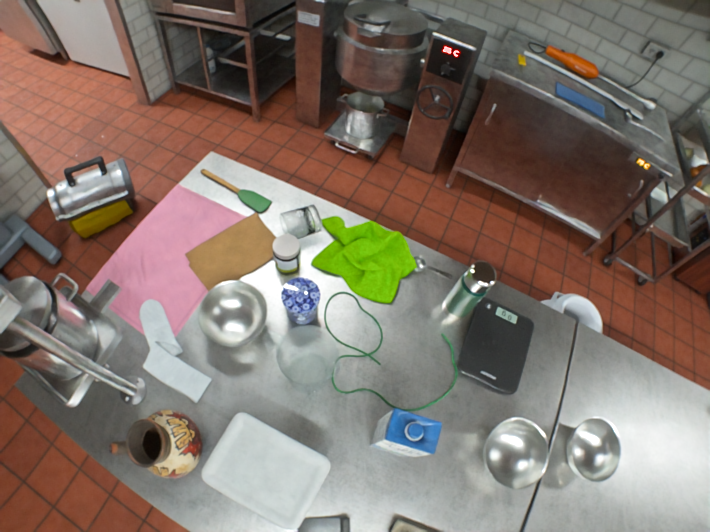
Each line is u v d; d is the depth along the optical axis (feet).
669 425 2.667
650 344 6.332
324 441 2.461
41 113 8.024
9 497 3.986
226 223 3.274
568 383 2.825
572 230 7.581
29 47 9.725
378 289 3.038
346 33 5.954
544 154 6.000
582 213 6.586
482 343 2.882
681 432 2.638
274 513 1.907
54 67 9.187
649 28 4.893
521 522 2.242
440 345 2.905
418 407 2.643
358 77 6.332
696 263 6.588
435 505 2.293
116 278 2.886
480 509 2.289
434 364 2.822
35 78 8.841
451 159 8.212
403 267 3.180
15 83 8.655
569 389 2.799
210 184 3.487
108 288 2.346
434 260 3.300
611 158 5.395
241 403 2.529
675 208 6.403
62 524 3.918
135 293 2.842
